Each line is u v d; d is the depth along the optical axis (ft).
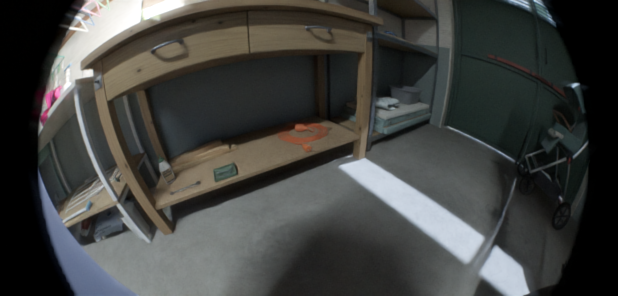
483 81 3.565
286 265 1.789
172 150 3.022
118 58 0.754
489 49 2.787
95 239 1.065
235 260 1.797
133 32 0.682
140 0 0.994
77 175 1.154
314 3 1.613
